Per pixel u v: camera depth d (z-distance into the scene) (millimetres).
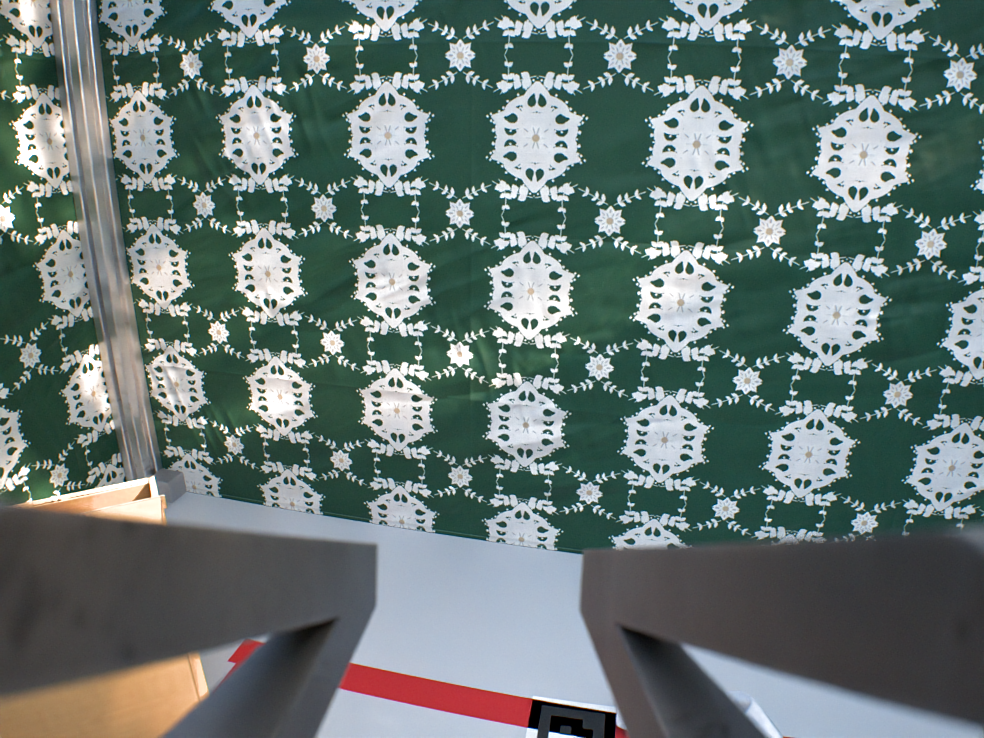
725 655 52
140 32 741
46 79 727
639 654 75
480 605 749
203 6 715
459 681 639
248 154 764
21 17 679
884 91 598
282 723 62
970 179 605
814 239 659
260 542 56
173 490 930
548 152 690
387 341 806
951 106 588
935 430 694
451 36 671
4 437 723
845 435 720
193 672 308
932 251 636
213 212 800
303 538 66
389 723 586
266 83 730
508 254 737
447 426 827
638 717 71
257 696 65
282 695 66
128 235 839
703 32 618
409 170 729
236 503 940
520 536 859
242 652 662
